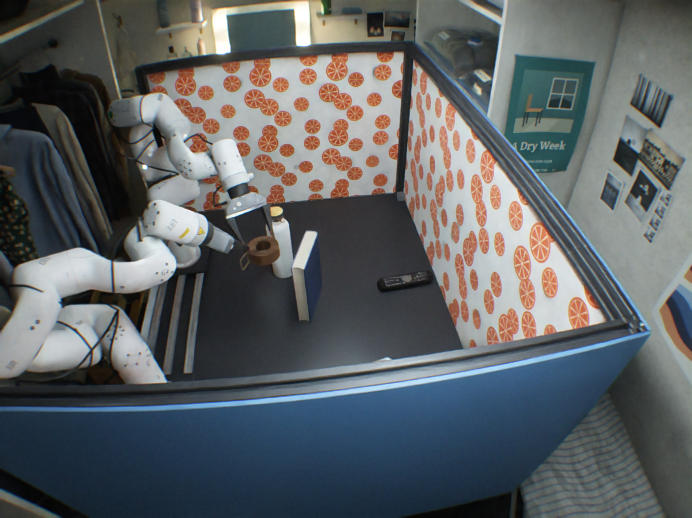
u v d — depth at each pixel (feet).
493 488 2.788
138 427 1.434
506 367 1.503
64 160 4.508
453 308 4.284
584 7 3.125
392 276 4.726
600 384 1.820
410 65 4.698
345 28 6.977
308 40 6.903
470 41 4.950
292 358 4.017
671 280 3.116
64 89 4.758
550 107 3.785
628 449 3.309
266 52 4.352
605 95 3.718
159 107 3.747
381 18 6.916
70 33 4.849
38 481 1.793
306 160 5.460
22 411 1.295
